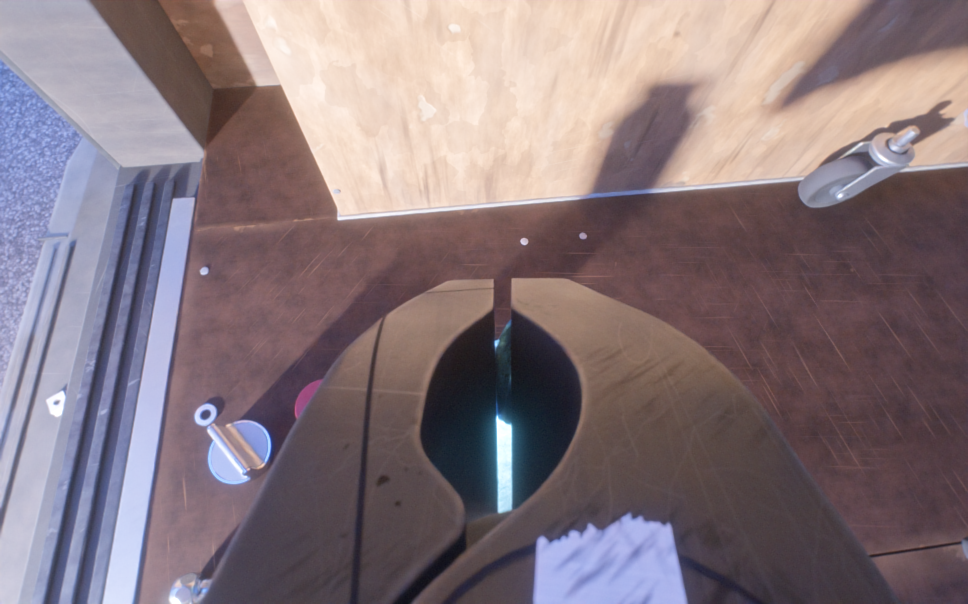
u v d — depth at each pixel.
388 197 0.535
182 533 0.422
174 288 0.515
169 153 0.589
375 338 0.083
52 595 0.416
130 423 0.471
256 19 0.330
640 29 0.374
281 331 0.500
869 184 0.528
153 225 0.569
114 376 0.489
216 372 0.481
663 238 0.559
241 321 0.504
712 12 0.368
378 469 0.055
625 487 0.052
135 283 0.533
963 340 0.517
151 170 0.601
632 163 0.532
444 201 0.555
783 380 0.493
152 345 0.489
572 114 0.451
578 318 0.090
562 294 0.106
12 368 0.559
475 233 0.555
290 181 0.578
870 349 0.510
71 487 0.449
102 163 0.680
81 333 0.512
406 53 0.369
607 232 0.560
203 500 0.433
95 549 0.431
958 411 0.485
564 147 0.493
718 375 0.069
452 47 0.369
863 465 0.461
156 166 0.603
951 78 0.468
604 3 0.350
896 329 0.520
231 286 0.520
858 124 0.517
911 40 0.418
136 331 0.515
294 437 0.060
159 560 0.413
